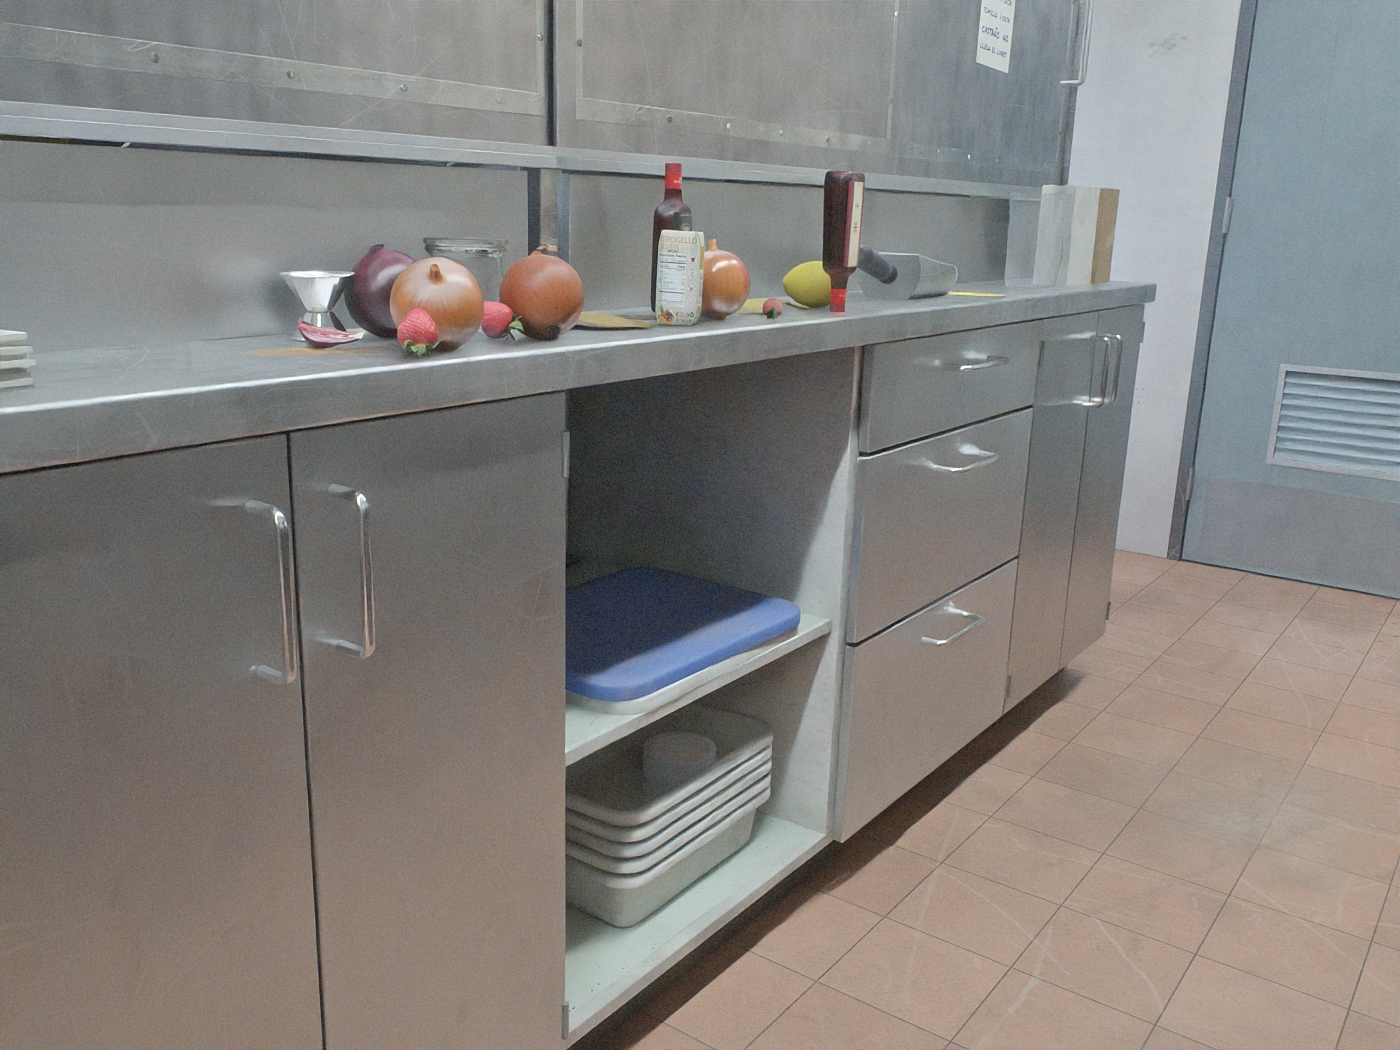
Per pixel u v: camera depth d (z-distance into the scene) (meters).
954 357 1.836
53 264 0.956
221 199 1.061
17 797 0.782
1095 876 1.945
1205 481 3.680
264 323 1.117
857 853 1.994
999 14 2.232
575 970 1.472
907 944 1.749
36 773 0.790
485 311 1.105
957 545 1.974
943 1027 1.573
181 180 1.029
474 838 1.146
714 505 1.815
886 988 1.649
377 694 1.016
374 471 0.972
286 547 0.868
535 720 1.188
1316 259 3.388
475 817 1.142
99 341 0.996
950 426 1.869
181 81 1.002
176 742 0.869
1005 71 2.296
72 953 0.833
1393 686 2.789
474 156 1.254
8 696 0.766
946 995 1.637
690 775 1.681
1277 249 3.442
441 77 1.219
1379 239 3.289
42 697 0.784
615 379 1.166
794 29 1.688
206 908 0.915
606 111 1.407
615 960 1.494
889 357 1.663
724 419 1.774
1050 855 2.005
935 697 2.011
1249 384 3.554
